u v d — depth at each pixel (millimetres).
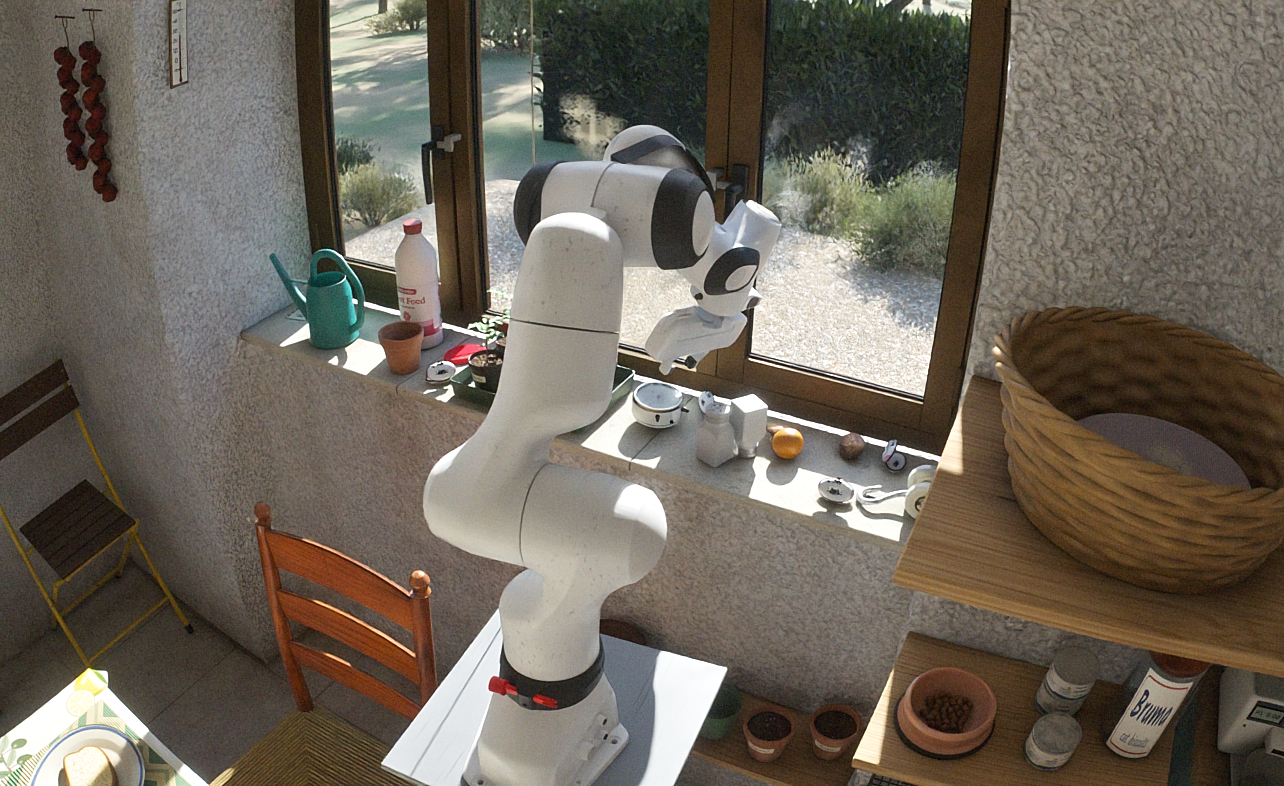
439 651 2089
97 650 2063
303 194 1951
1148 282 766
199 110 1583
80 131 1530
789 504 1378
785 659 1548
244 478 1986
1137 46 667
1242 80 616
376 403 1765
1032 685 984
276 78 1757
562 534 837
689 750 1026
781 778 1436
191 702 1979
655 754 1019
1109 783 818
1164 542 555
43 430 1884
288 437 1998
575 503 842
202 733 1891
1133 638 562
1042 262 818
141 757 967
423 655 1251
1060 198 779
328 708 2052
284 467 2067
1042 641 1002
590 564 839
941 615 1059
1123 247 766
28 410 1955
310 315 1775
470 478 860
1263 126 623
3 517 1726
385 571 2038
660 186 885
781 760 1473
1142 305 779
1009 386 633
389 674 2182
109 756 964
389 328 1723
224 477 1921
